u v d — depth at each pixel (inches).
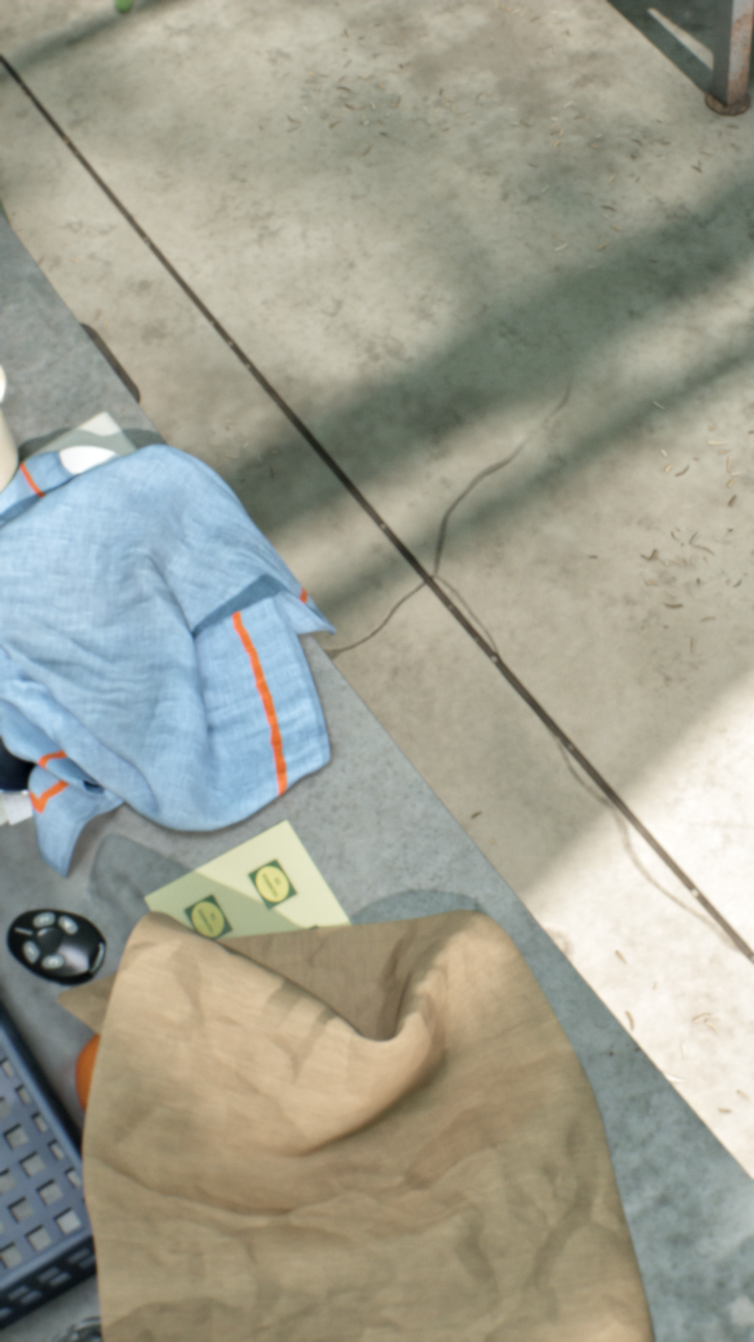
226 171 92.05
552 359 83.09
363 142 93.09
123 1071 28.11
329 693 35.58
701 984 64.05
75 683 34.33
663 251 87.37
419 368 82.94
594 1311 27.06
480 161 91.84
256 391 82.34
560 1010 31.33
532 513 77.60
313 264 87.43
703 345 83.44
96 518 36.22
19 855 33.34
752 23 98.95
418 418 81.06
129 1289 24.63
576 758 70.34
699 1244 28.49
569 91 95.28
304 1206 27.87
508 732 70.91
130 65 98.34
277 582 37.05
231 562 36.85
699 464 79.06
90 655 35.04
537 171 91.23
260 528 77.42
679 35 98.29
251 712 34.94
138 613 35.12
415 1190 28.27
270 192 90.87
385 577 75.68
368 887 32.92
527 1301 26.96
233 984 28.63
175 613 35.01
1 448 37.37
